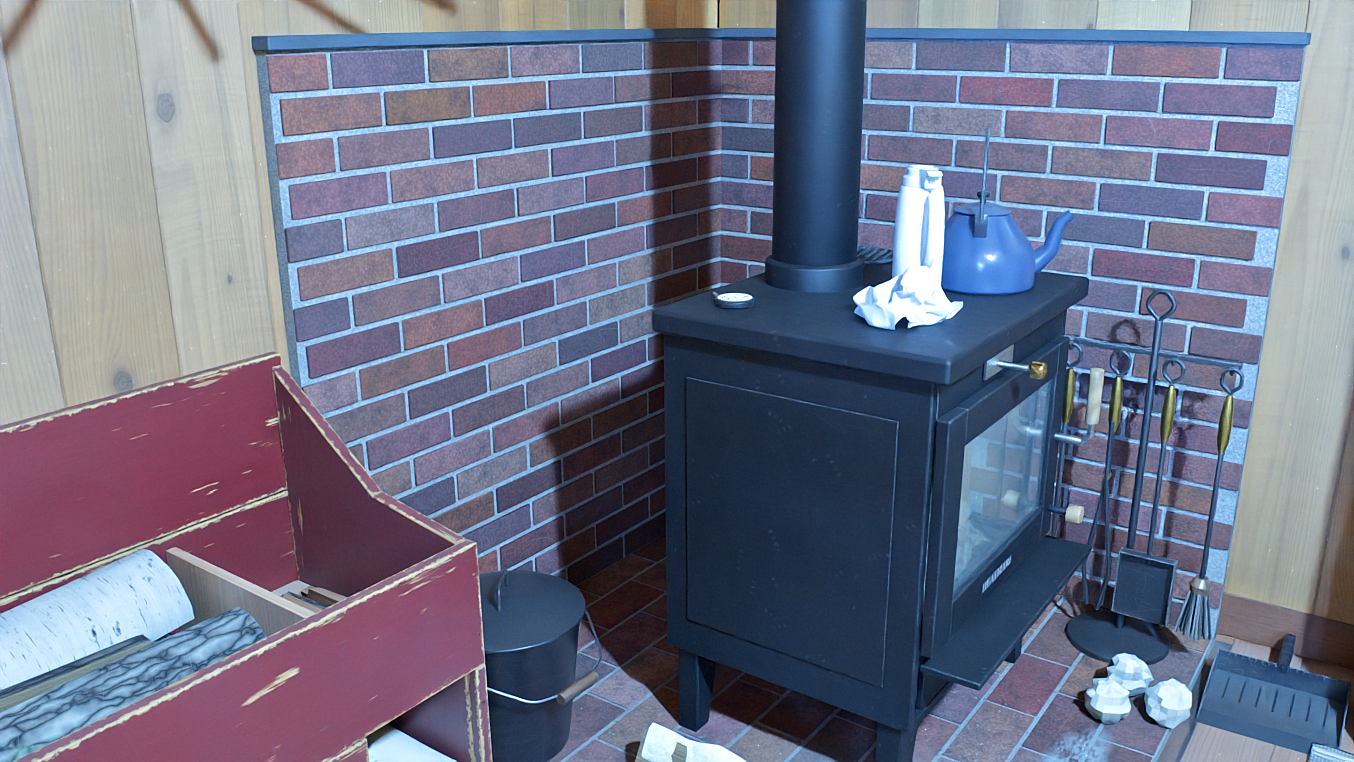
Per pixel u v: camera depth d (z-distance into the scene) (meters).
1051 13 2.261
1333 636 2.238
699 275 2.788
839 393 1.685
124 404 1.627
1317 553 2.219
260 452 1.836
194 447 1.734
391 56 1.905
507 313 2.250
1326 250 2.076
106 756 1.221
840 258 1.942
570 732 2.062
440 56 1.991
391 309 2.003
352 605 1.481
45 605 1.531
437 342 2.115
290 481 1.877
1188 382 2.255
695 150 2.678
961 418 1.636
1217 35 2.052
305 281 1.843
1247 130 2.074
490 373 2.240
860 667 1.785
